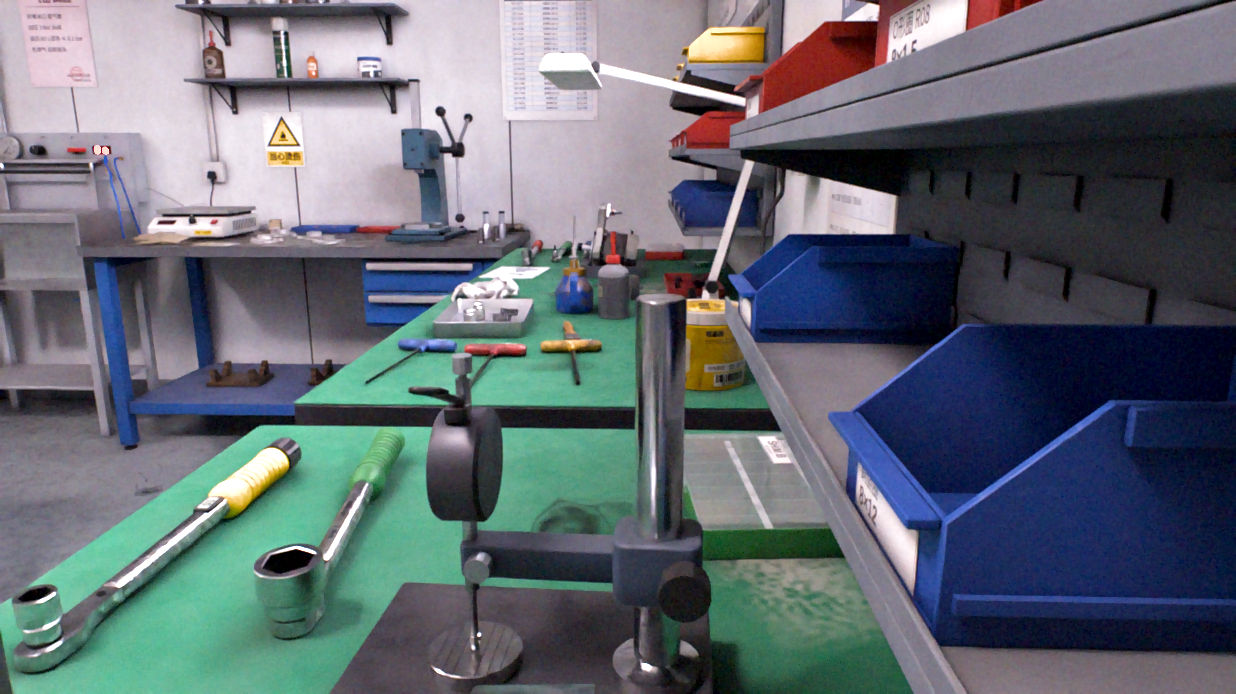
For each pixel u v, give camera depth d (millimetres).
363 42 3421
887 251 589
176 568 615
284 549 538
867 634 528
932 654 212
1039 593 225
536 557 407
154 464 3000
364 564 620
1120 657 225
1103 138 350
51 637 494
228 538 663
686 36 3367
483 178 3532
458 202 3191
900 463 265
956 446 323
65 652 499
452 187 3546
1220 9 108
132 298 3716
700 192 1754
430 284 2953
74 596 575
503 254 2901
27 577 2188
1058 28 150
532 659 438
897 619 241
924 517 226
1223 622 225
